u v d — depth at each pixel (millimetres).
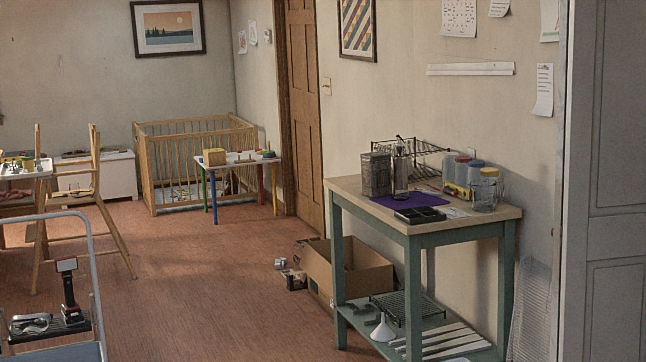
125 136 7328
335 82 4886
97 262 5369
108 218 4920
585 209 2291
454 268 3651
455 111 3458
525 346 3141
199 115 7538
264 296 4600
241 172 7376
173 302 4569
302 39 5616
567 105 2227
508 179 3111
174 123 7468
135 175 7035
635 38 2198
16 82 6888
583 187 2273
